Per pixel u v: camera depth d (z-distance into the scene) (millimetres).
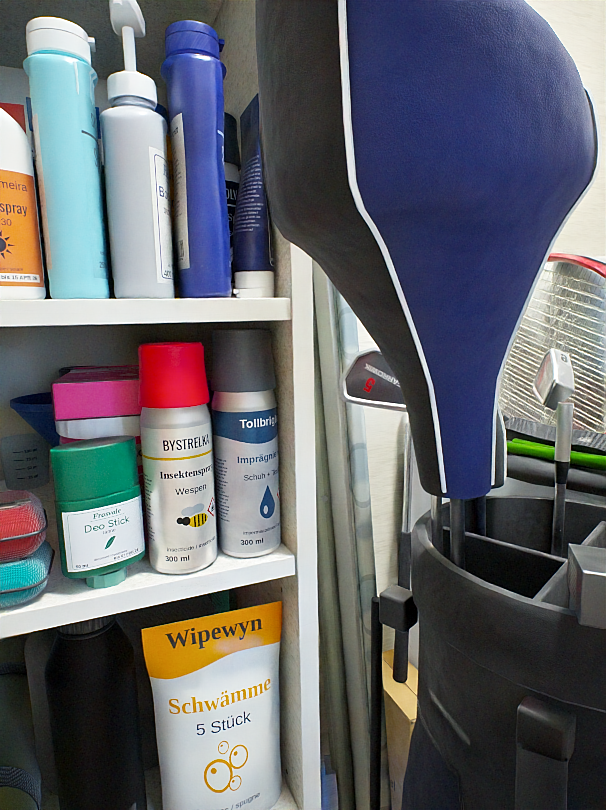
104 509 408
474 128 206
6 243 358
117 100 390
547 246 271
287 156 243
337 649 701
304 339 437
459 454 338
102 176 510
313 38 218
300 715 495
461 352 297
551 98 211
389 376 440
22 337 700
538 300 779
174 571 436
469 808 390
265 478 458
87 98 368
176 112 397
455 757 396
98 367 565
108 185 386
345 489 563
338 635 699
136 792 467
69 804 443
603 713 318
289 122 237
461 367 306
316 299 612
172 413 416
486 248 247
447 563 385
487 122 206
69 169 363
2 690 580
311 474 459
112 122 374
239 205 432
